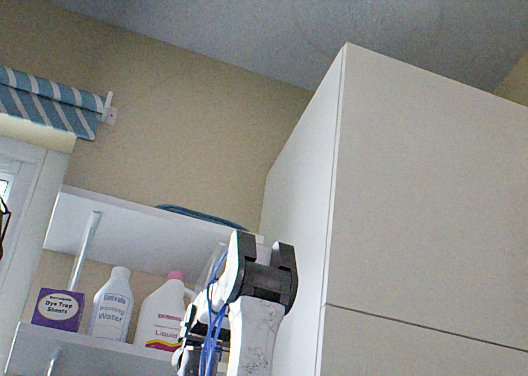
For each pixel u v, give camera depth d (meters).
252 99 2.514
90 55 2.331
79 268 1.934
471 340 1.712
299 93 2.611
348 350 1.571
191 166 2.299
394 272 1.709
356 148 1.830
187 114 2.380
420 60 2.544
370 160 1.831
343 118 1.857
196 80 2.454
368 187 1.790
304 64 2.551
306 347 1.622
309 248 1.789
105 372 1.826
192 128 2.364
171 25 2.424
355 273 1.665
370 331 1.613
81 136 2.175
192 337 1.439
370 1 2.365
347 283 1.644
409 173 1.864
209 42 2.477
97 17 2.398
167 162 2.271
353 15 2.404
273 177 2.296
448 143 1.968
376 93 1.943
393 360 1.604
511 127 2.098
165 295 1.926
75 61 2.299
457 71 2.582
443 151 1.947
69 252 2.009
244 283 1.218
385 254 1.722
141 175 2.215
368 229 1.734
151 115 2.323
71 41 2.326
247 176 2.367
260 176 2.387
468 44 2.496
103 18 2.401
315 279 1.689
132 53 2.399
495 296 1.799
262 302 1.222
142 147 2.259
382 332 1.624
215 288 1.406
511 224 1.929
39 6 2.335
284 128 2.514
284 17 2.406
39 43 2.276
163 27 2.430
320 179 1.858
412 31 2.453
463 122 2.027
